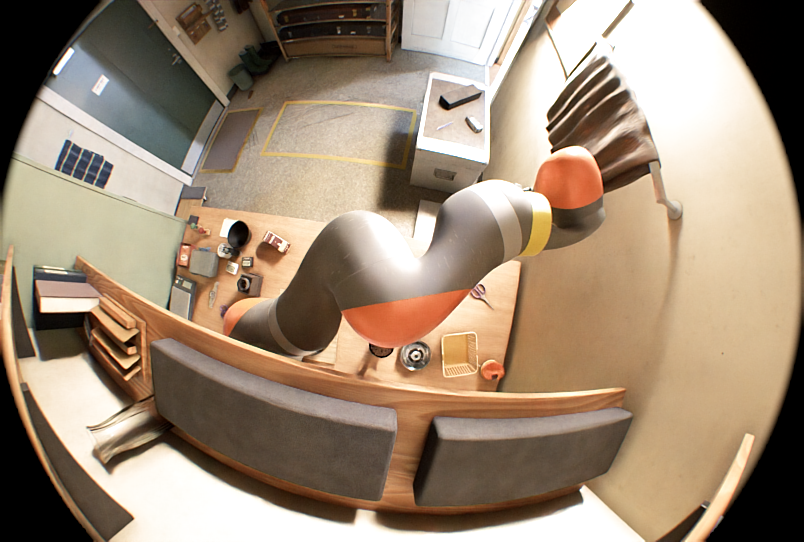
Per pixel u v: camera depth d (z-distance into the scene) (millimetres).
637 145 281
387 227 321
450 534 229
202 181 1776
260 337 400
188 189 1643
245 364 288
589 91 402
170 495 130
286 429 231
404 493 280
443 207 334
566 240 318
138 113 795
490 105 1652
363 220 309
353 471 230
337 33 1531
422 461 266
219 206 1766
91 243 352
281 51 1884
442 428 254
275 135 1828
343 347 889
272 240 864
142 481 111
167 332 283
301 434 232
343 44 1696
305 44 1657
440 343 902
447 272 289
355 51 1800
